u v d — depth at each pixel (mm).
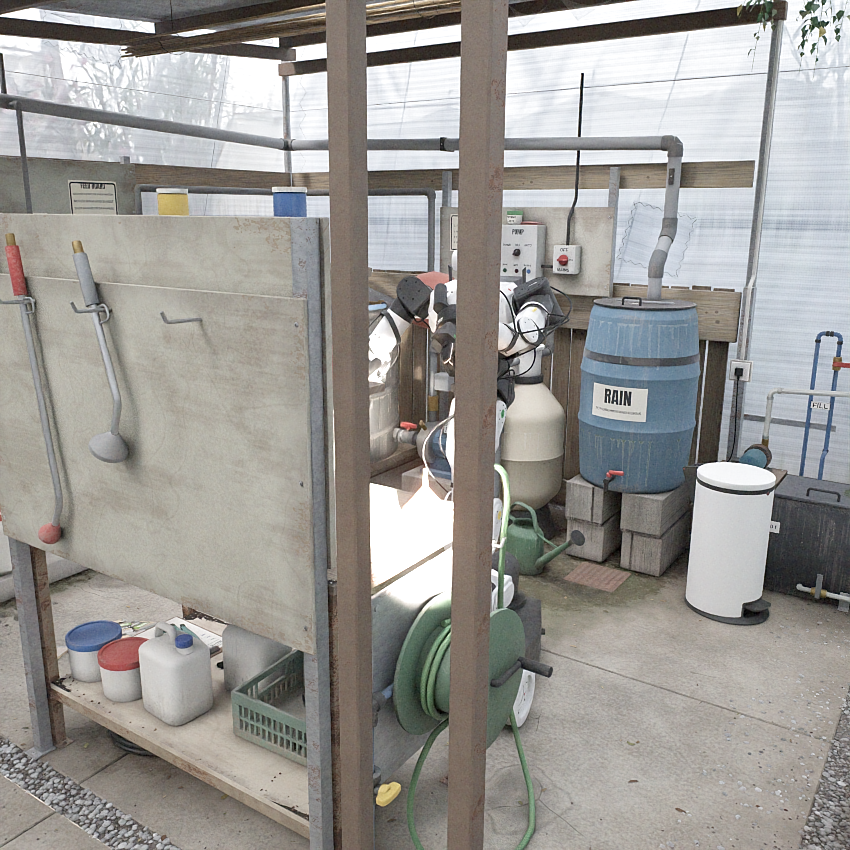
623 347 3657
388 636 1911
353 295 1422
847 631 3341
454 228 4610
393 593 1902
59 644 3200
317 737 1810
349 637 1591
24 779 2449
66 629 3315
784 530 3612
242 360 1686
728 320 3975
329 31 1336
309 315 1582
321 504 1695
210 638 2804
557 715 2769
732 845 2201
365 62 1360
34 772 2479
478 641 1340
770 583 3692
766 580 3700
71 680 2557
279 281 1656
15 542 2379
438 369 5070
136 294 1833
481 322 1206
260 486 1732
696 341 3726
